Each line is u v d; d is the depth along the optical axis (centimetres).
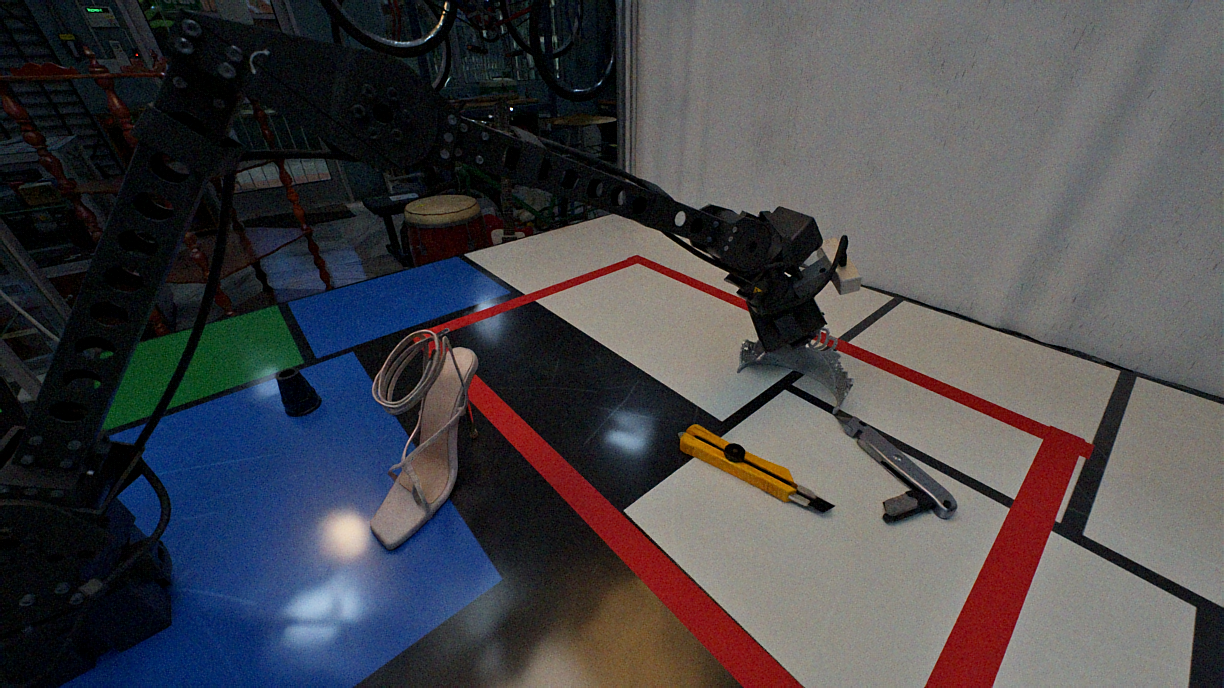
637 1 114.3
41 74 143.5
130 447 38.7
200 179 28.4
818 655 37.9
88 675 37.4
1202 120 57.0
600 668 37.3
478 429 61.2
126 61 334.2
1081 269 70.2
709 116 110.4
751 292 59.5
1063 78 64.7
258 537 47.9
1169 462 54.7
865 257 94.4
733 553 45.6
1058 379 68.5
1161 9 56.1
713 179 116.2
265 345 79.8
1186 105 57.4
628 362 73.9
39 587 33.1
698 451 55.5
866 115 85.3
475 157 35.4
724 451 53.9
